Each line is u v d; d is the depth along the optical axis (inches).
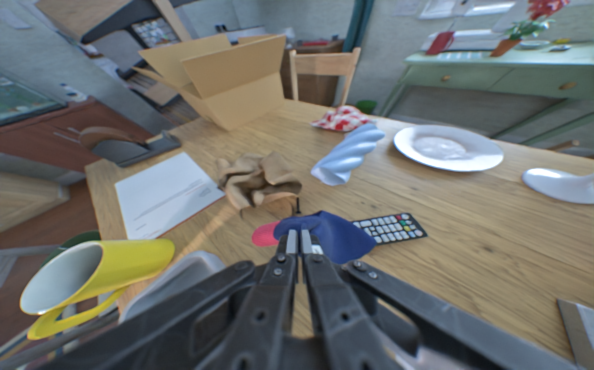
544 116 35.30
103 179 14.78
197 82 11.76
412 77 32.47
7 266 14.86
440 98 43.92
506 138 42.45
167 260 8.39
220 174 9.97
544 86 23.71
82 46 107.00
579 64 20.26
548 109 32.81
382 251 7.76
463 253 7.30
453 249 7.45
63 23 19.93
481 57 26.01
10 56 35.38
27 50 36.27
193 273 8.03
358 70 50.51
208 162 14.62
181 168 14.44
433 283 6.69
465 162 10.39
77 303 30.03
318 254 2.64
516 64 23.13
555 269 6.52
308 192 10.82
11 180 43.54
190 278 7.88
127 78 49.74
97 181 14.68
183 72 16.91
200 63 10.56
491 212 8.41
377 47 42.54
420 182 10.27
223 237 9.29
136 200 12.28
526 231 7.60
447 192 9.54
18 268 36.61
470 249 7.37
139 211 11.46
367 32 41.10
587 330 5.03
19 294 32.51
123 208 11.86
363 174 11.33
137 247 7.28
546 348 5.20
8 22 32.84
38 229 44.14
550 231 7.48
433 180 10.25
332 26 44.53
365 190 10.36
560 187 8.46
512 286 6.33
